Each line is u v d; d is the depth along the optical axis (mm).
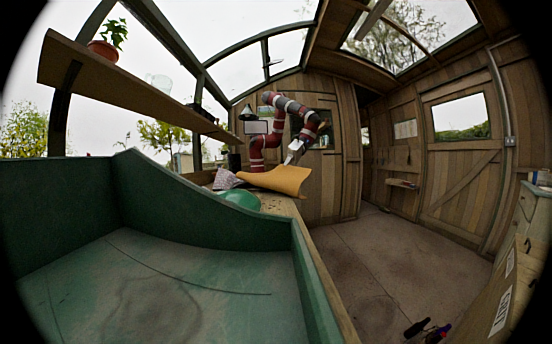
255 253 129
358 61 878
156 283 57
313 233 1394
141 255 83
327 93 1312
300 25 562
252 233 128
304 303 53
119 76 83
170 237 130
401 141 1231
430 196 782
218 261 111
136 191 120
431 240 576
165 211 125
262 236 129
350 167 1472
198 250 124
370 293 451
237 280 87
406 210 1163
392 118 1317
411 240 741
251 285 82
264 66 953
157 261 85
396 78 870
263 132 1084
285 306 61
